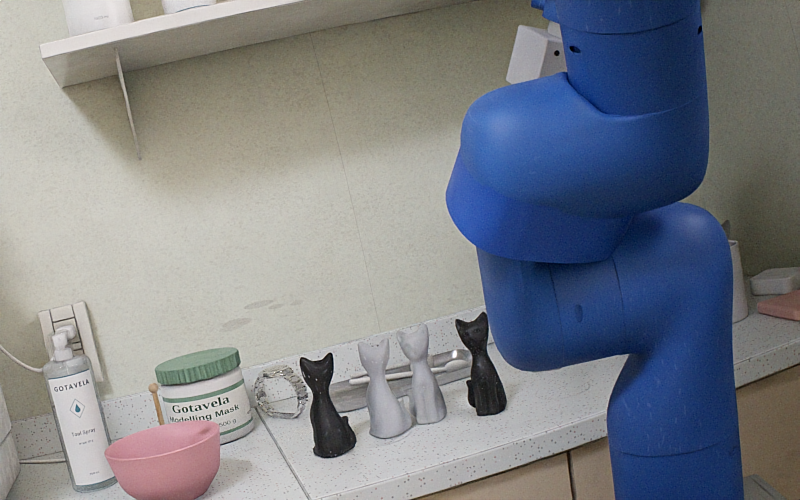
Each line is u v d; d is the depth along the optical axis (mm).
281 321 1234
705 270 461
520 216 455
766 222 1089
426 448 843
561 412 827
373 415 923
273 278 1233
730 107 1118
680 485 475
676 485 476
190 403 1057
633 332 484
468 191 480
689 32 393
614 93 421
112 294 1229
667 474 479
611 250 483
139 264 1229
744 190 1129
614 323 483
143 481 846
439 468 787
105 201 1227
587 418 790
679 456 474
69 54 1012
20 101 1222
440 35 1230
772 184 1058
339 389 1174
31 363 1229
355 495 786
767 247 1098
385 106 1231
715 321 461
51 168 1224
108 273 1228
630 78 410
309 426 1046
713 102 1158
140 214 1228
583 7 407
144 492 851
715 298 459
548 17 818
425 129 1232
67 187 1225
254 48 1226
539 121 444
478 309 1223
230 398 1063
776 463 806
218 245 1230
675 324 472
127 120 1225
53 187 1225
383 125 1231
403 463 818
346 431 901
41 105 1222
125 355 1231
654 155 424
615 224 467
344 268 1234
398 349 1222
